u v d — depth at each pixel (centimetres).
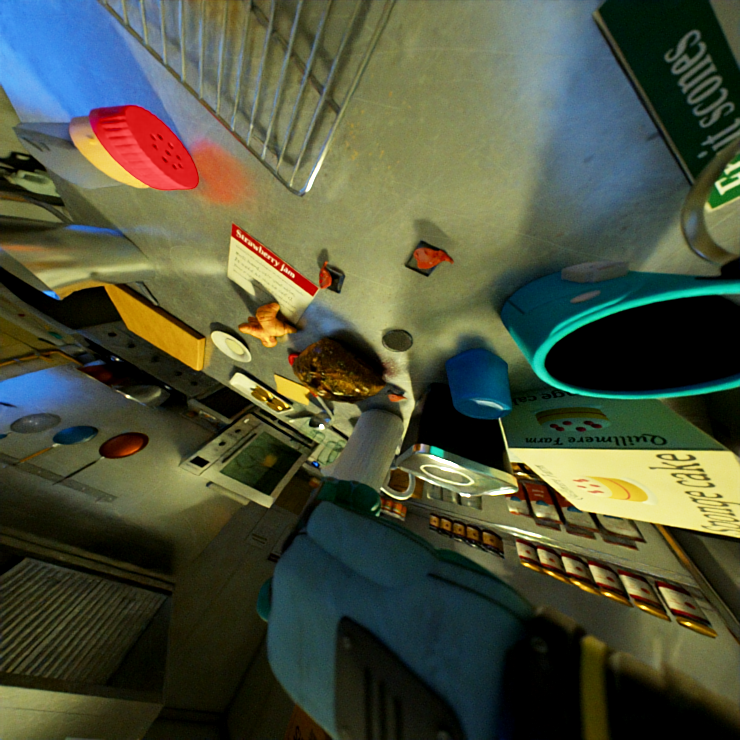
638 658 68.9
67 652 91.6
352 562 7.4
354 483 13.6
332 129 13.0
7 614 89.1
